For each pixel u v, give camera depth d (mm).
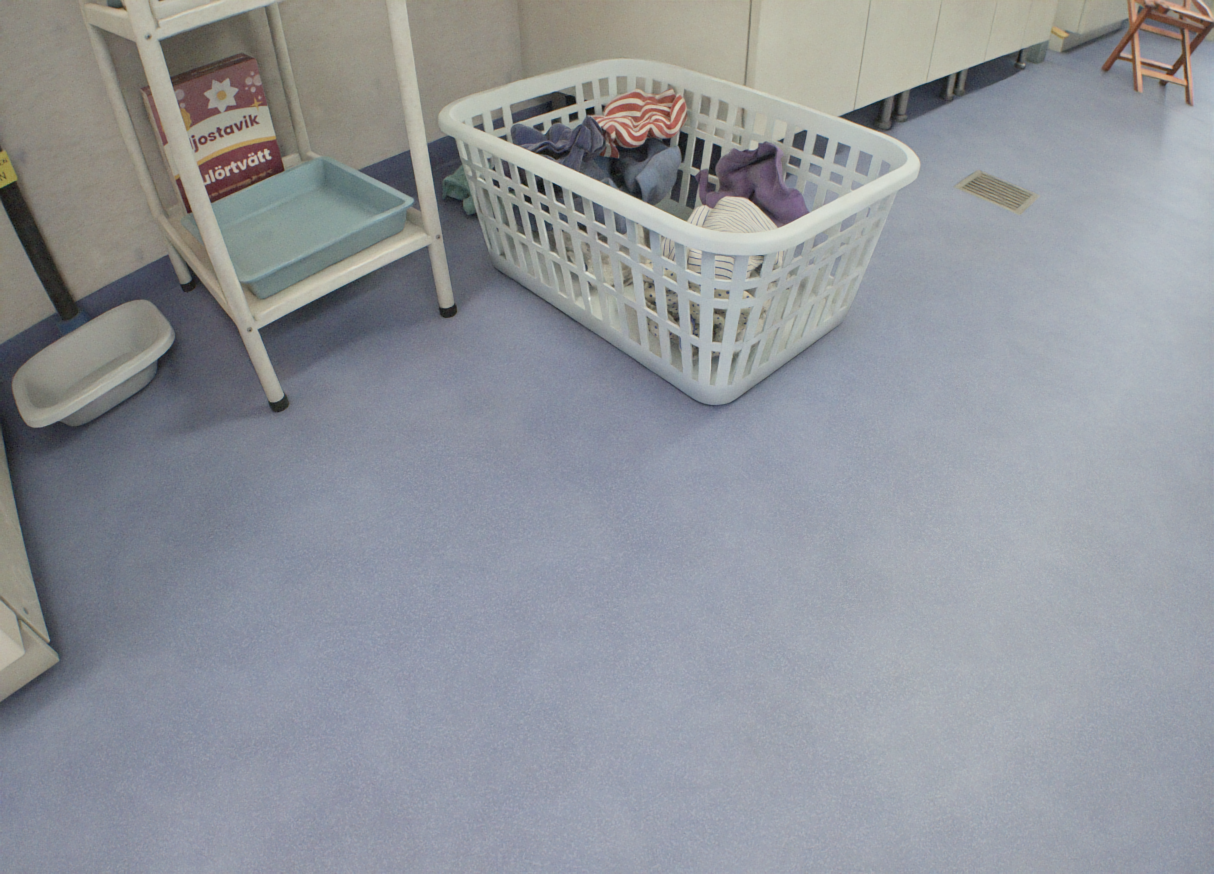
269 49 969
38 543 671
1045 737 519
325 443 786
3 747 495
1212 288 1050
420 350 907
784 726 546
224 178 916
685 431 794
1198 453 753
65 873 425
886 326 937
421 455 772
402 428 803
